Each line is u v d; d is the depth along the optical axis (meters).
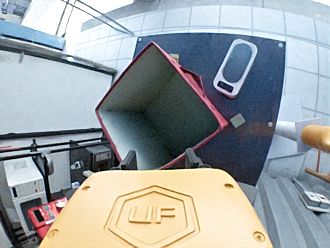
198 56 0.542
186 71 0.330
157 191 0.070
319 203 0.445
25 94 0.945
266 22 0.910
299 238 0.323
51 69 1.106
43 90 1.091
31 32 1.956
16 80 0.841
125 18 1.720
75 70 1.338
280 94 0.398
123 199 0.064
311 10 0.641
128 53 1.693
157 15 1.464
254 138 0.453
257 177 0.446
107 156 1.476
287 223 0.394
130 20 1.673
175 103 0.555
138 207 0.060
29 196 0.743
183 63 0.576
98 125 1.796
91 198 0.065
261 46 0.415
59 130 1.328
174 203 0.062
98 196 0.066
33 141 1.088
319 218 0.399
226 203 0.057
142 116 0.629
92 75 1.544
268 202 0.578
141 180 0.081
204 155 0.549
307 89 0.801
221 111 0.511
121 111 0.537
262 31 0.944
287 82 0.891
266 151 0.431
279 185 0.821
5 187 0.849
